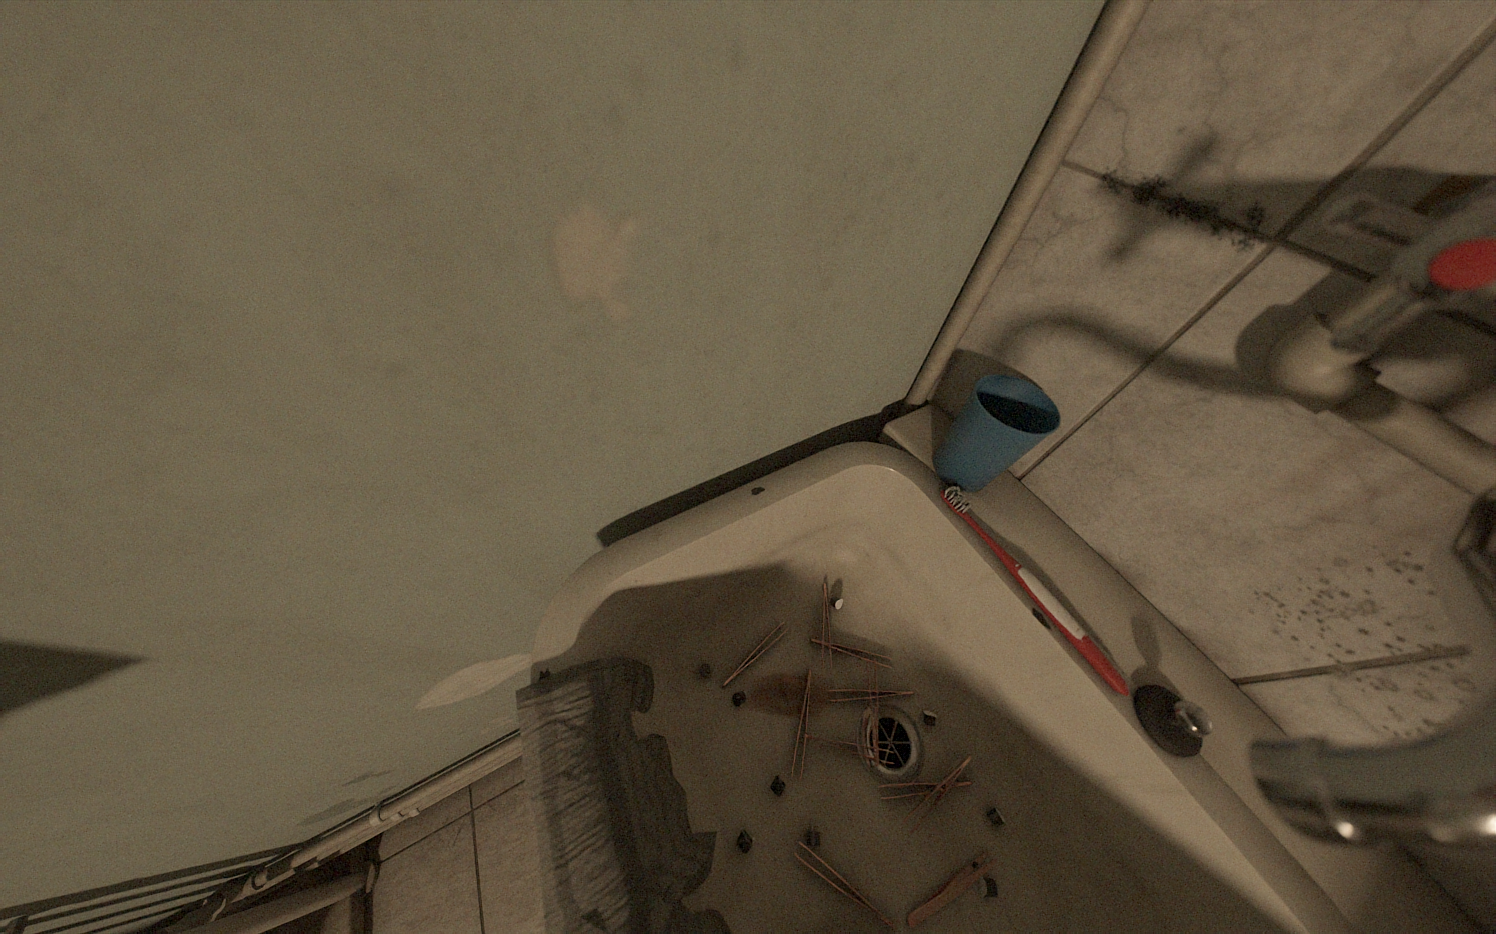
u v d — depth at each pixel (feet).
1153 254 0.780
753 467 1.340
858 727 1.246
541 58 0.405
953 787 1.160
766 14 0.470
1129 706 0.851
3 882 0.931
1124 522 1.008
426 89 0.380
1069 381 1.016
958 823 1.108
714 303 0.759
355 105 0.364
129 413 0.436
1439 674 0.607
